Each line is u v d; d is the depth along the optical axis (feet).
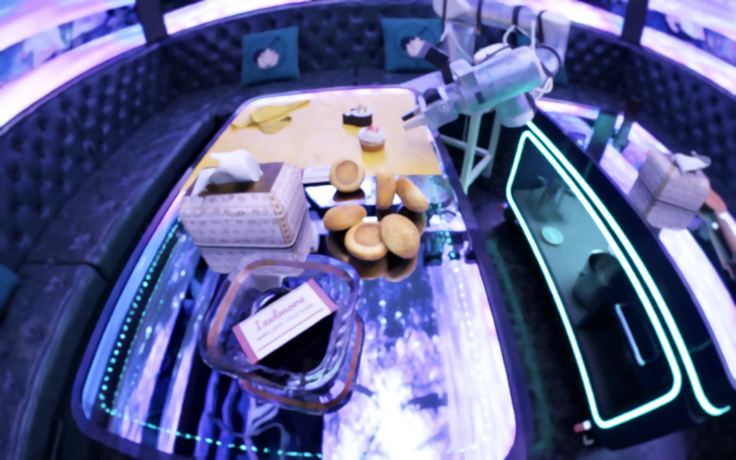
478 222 4.517
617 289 1.938
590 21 5.308
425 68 5.848
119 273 2.993
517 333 3.188
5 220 2.229
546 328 3.184
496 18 2.515
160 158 3.855
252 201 1.432
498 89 1.749
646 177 1.946
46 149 2.951
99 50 3.991
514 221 4.501
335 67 6.470
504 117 2.236
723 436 1.471
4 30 1.527
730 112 2.652
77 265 2.371
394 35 5.557
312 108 3.059
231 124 2.850
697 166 1.449
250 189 1.450
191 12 5.454
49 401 1.503
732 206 2.668
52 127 2.998
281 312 1.157
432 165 2.130
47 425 1.378
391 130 2.558
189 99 6.047
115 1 3.890
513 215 4.360
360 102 3.102
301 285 1.278
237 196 1.436
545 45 2.174
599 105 5.073
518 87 1.719
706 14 2.391
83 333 2.165
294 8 5.442
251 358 1.038
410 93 3.279
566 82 5.738
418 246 1.486
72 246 2.610
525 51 1.592
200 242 1.645
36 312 1.911
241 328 1.122
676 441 1.774
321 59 6.345
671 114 4.381
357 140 2.446
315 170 2.070
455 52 3.300
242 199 1.436
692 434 1.732
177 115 5.331
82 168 3.816
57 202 3.260
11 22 1.592
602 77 6.011
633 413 1.495
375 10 5.512
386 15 5.627
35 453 1.108
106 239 2.696
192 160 4.764
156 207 3.806
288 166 1.622
